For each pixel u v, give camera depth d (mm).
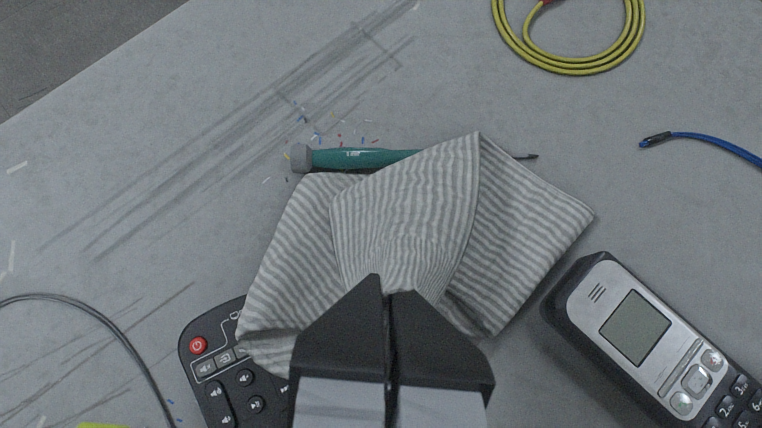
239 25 290
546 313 238
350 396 114
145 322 241
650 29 298
